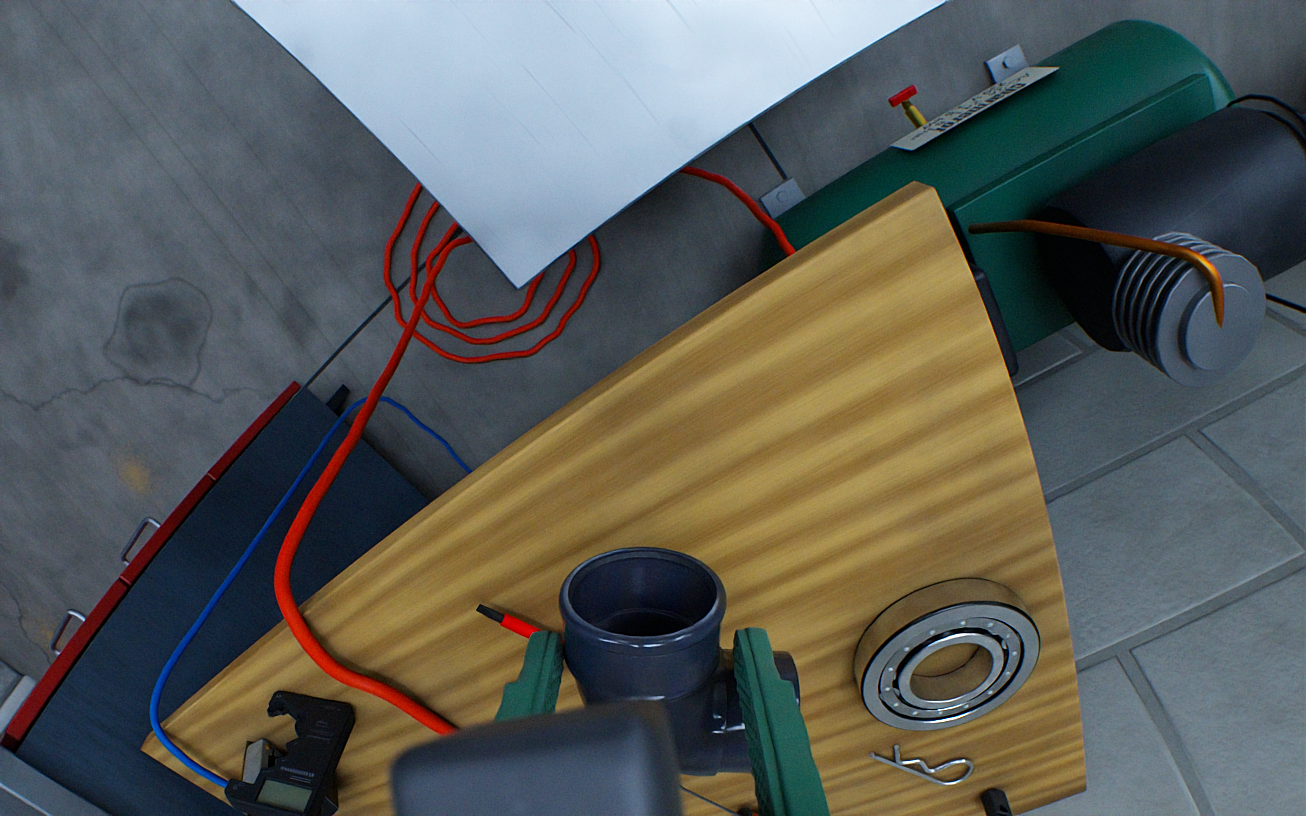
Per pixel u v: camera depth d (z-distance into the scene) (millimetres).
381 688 409
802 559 305
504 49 240
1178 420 484
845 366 232
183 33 671
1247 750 317
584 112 259
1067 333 668
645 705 58
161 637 667
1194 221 290
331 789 504
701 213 811
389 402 1066
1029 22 491
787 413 252
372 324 1020
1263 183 246
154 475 1321
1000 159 440
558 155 276
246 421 1193
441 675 414
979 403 227
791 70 225
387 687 412
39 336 1080
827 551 299
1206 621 386
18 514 1468
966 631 295
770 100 238
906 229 187
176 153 815
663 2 213
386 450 1206
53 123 765
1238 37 380
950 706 334
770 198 765
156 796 595
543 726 52
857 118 661
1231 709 340
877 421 245
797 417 252
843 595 317
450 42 240
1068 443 591
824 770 430
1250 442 406
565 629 218
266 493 871
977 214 451
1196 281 271
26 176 833
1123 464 522
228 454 846
